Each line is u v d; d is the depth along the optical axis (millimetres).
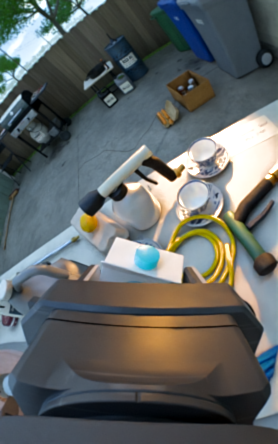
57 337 67
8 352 321
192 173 578
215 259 455
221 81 1718
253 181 476
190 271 152
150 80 2518
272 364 293
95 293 94
